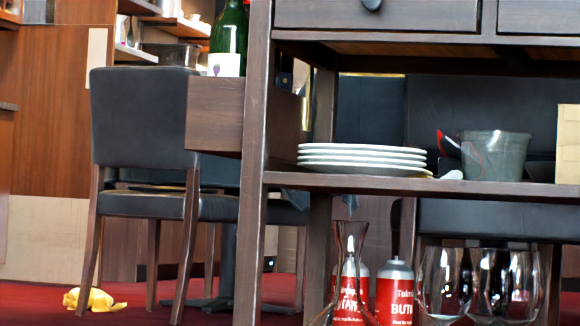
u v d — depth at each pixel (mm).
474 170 2418
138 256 8394
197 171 5391
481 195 2305
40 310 5640
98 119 5531
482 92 3093
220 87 2374
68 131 7361
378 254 8250
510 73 2661
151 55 9455
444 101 3113
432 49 2553
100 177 5558
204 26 10808
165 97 5393
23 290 6927
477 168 2421
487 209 3098
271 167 2385
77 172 7334
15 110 7315
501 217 3091
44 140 7397
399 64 2715
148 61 9505
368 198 8283
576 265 10329
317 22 2284
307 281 2727
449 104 3110
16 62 7469
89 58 7350
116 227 8435
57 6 7420
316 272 2724
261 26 2306
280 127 2534
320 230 2726
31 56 7446
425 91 3122
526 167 2498
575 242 3060
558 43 2188
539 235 3071
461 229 3108
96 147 5545
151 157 5443
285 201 6553
